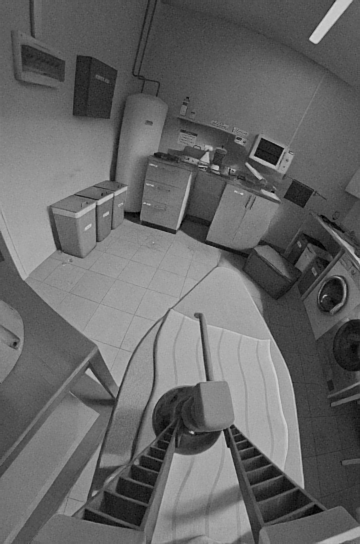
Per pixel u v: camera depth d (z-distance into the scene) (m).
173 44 1.121
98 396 0.730
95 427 0.622
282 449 0.272
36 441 0.412
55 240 1.362
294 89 1.437
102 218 1.577
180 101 1.604
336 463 0.915
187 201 2.273
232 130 1.745
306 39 0.902
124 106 1.415
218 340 0.416
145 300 1.451
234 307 0.514
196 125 1.819
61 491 0.372
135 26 0.797
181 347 0.372
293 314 2.008
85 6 0.416
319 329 1.803
